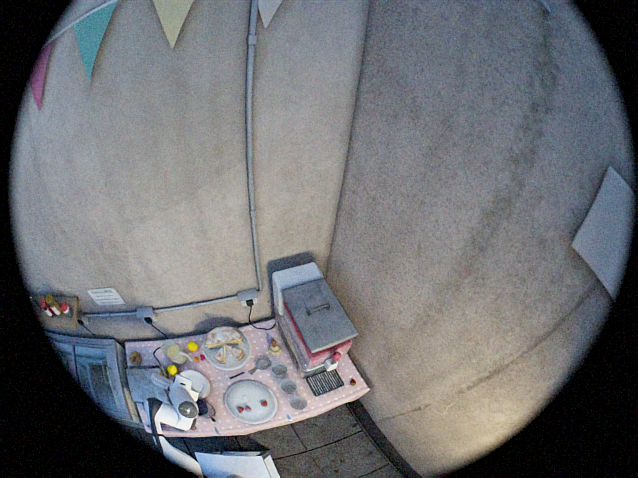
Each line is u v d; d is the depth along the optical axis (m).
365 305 1.052
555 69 0.268
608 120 0.181
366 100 0.828
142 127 0.607
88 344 0.774
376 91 0.771
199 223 0.876
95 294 0.774
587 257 0.239
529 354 0.344
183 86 0.609
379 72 0.737
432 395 0.661
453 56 0.485
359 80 0.839
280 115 0.798
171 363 0.996
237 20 0.571
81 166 0.540
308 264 1.126
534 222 0.378
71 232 0.602
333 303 0.953
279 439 1.147
